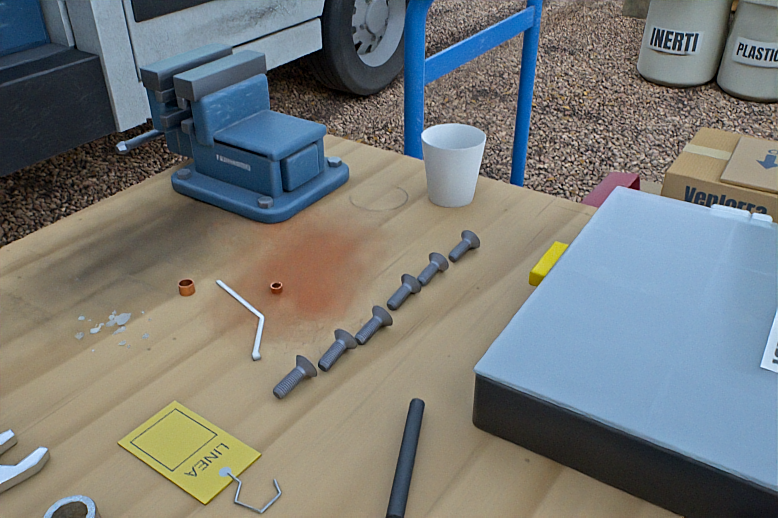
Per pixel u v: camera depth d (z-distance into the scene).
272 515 0.405
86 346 0.531
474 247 0.633
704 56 3.304
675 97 3.336
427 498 0.414
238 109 0.714
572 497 0.413
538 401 0.417
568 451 0.424
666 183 1.701
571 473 0.428
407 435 0.440
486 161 2.767
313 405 0.477
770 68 3.128
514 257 0.625
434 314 0.558
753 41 3.109
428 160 0.681
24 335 0.542
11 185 2.642
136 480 0.427
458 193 0.691
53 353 0.524
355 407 0.475
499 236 0.655
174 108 0.727
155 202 0.716
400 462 0.424
